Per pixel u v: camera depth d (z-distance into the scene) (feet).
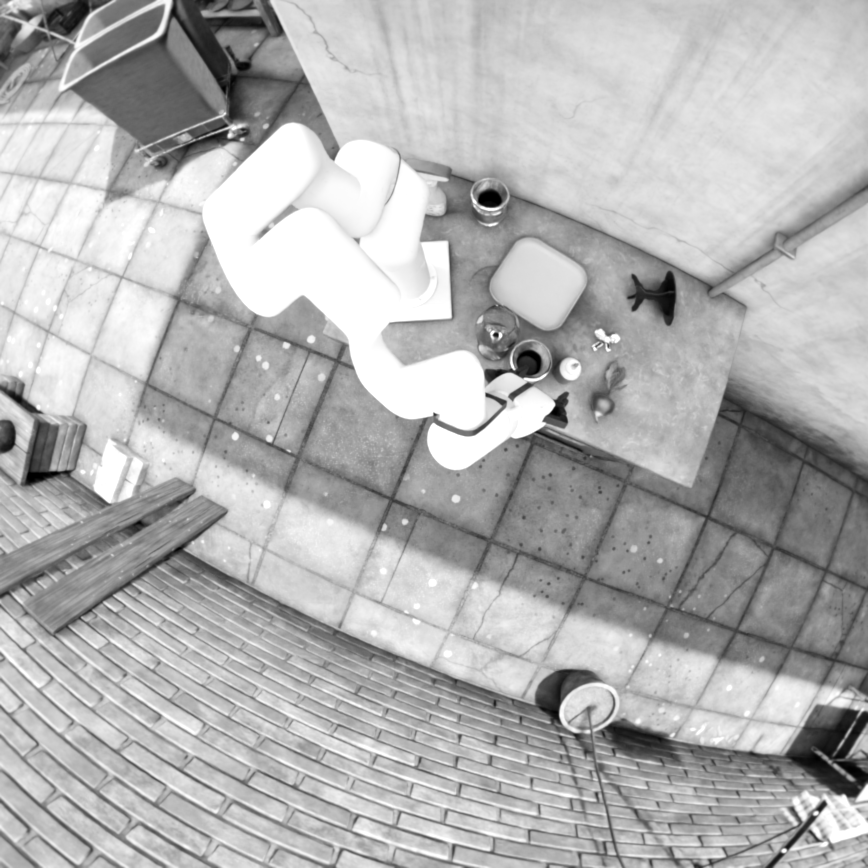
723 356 3.486
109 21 4.405
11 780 1.609
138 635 4.179
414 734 4.666
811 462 6.054
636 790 4.475
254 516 6.614
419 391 2.244
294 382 6.609
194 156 6.833
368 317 1.917
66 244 7.007
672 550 6.205
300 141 1.715
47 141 7.188
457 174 3.652
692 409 3.500
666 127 2.074
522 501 6.368
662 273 3.534
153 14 4.077
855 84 1.010
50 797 1.744
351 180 2.228
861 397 3.624
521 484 6.373
